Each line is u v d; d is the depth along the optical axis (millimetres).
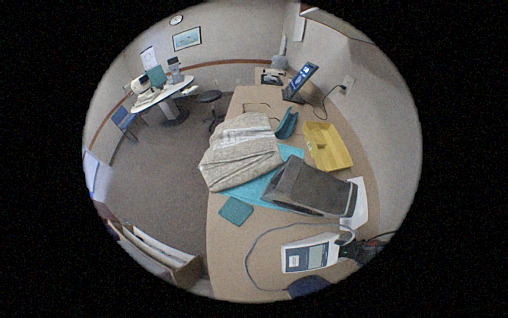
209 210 248
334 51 264
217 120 1551
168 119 1636
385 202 121
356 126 311
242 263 156
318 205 118
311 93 624
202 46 1047
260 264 154
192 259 453
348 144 350
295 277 104
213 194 276
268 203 267
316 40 339
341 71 301
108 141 876
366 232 128
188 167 1192
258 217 245
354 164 309
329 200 121
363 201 195
